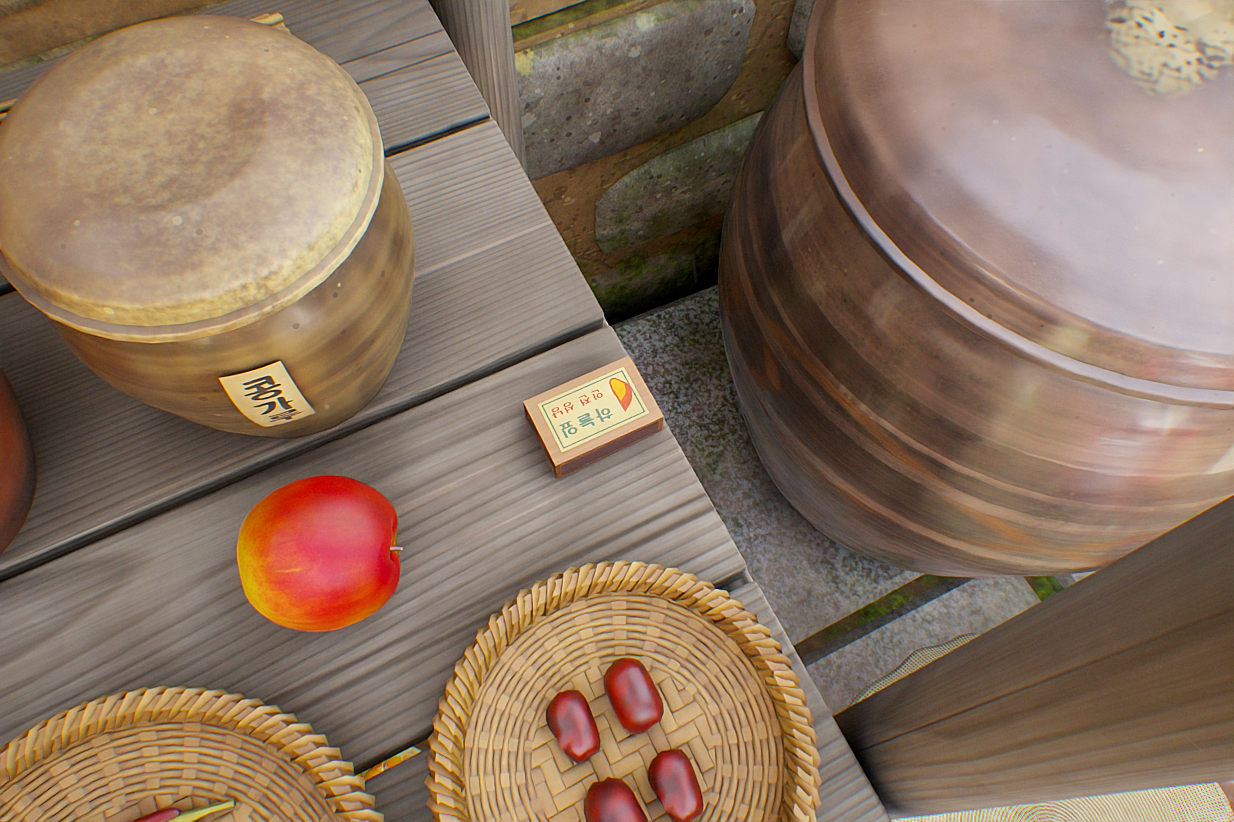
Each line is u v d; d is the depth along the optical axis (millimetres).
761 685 440
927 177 588
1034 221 565
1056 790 312
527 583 476
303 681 454
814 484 849
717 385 1281
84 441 503
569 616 454
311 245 362
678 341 1308
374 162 390
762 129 811
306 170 364
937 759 365
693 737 439
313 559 413
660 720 432
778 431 834
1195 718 215
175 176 358
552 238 565
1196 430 619
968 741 331
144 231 348
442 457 503
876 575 1174
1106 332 556
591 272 1276
